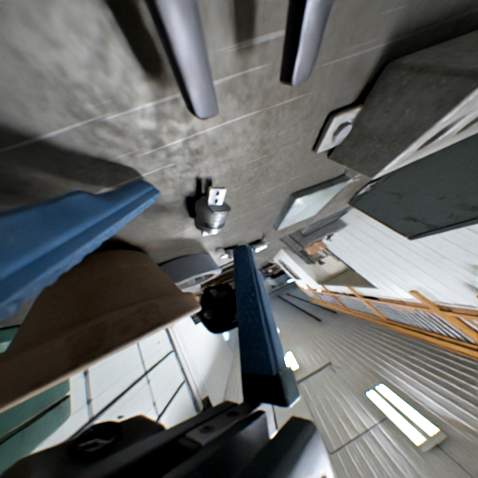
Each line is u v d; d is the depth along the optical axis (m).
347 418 3.097
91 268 0.092
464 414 2.404
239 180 0.108
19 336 0.065
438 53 0.070
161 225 0.116
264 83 0.060
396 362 3.753
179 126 0.061
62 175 0.058
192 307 0.100
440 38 0.076
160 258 0.172
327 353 5.219
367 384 3.568
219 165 0.088
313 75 0.066
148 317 0.073
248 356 0.058
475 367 2.918
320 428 3.151
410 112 0.078
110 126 0.052
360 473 2.320
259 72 0.056
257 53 0.051
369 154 0.104
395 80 0.075
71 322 0.065
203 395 4.819
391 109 0.082
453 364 3.136
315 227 1.201
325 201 0.204
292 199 0.172
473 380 2.747
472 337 1.945
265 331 0.062
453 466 2.008
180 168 0.078
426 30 0.070
